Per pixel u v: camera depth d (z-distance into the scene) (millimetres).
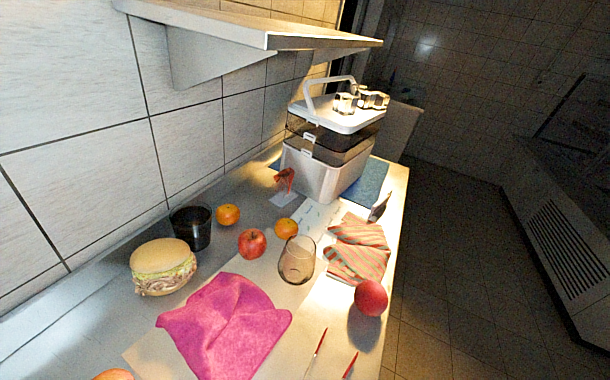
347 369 408
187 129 532
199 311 421
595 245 1636
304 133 702
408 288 1659
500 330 1526
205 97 545
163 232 564
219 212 626
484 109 2930
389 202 884
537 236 2171
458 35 2704
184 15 291
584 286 1599
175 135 508
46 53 289
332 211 781
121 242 475
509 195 2847
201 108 546
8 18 254
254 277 539
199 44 392
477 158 3215
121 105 388
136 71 390
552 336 1558
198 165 608
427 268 1839
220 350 411
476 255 2058
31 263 356
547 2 2328
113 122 387
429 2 2671
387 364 1252
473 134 3102
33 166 317
